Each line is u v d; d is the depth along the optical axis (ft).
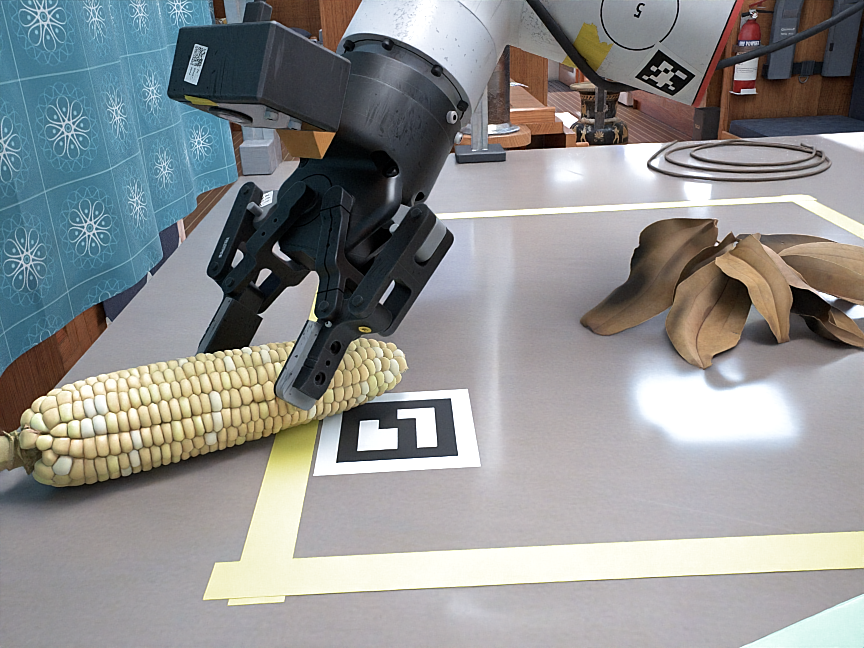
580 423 1.270
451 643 0.855
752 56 1.603
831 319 1.557
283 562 0.987
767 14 10.395
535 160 3.201
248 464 1.200
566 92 25.318
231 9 3.039
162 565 0.994
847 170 2.801
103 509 1.109
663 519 1.036
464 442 1.230
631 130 18.367
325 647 0.858
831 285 1.635
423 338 1.607
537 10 1.313
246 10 1.163
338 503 1.098
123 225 1.939
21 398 2.153
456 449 1.212
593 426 1.260
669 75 1.326
